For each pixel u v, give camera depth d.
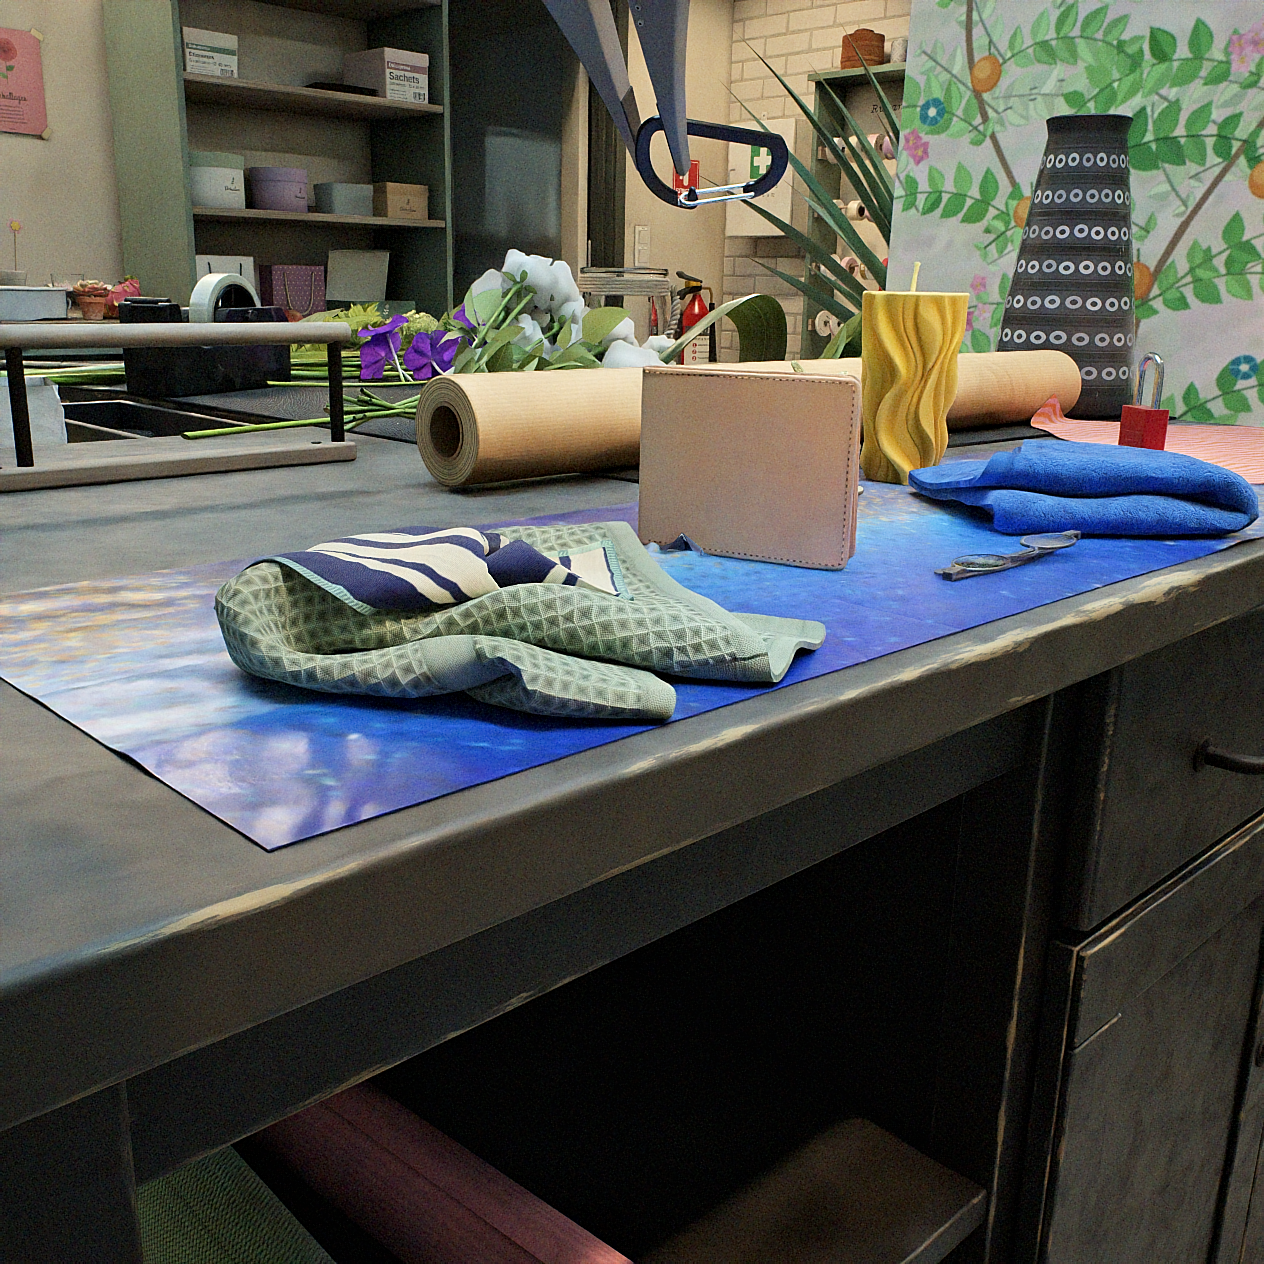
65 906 0.270
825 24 4.744
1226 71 1.330
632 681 0.393
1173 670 0.681
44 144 3.374
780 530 0.607
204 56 3.235
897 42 4.369
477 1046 0.840
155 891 0.278
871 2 4.592
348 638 0.421
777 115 4.972
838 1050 0.800
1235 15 1.317
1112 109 1.420
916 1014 0.750
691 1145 0.748
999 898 0.676
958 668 0.472
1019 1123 0.717
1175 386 1.413
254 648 0.397
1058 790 0.662
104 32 3.421
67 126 3.404
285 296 3.616
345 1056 0.375
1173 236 1.392
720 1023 0.875
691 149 5.027
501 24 5.025
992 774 0.628
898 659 0.463
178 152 3.206
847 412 0.583
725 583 0.572
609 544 0.511
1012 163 1.513
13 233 3.366
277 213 3.413
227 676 0.424
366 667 0.389
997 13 1.501
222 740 0.362
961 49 1.540
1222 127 1.341
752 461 0.608
